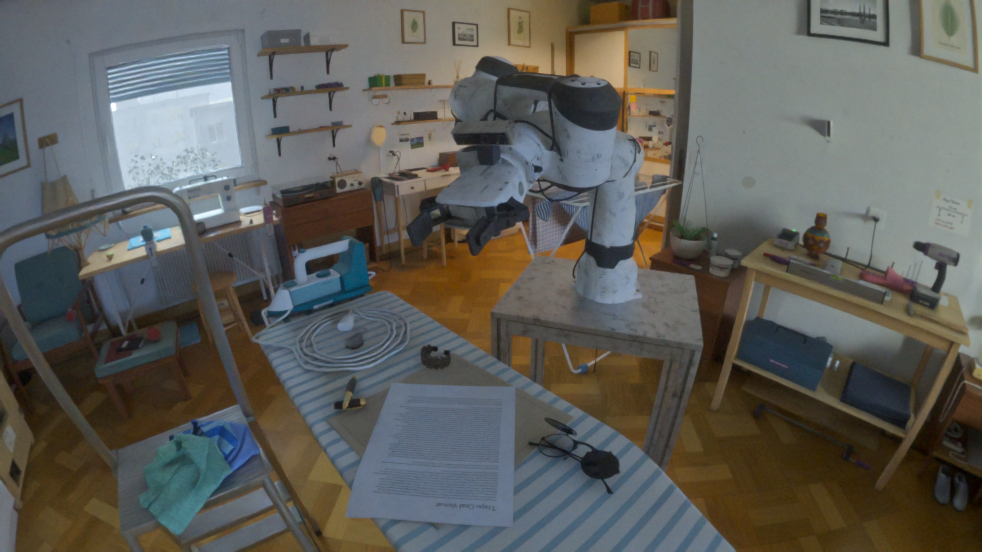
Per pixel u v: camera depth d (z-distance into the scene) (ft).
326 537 4.297
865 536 3.518
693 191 7.190
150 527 1.720
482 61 2.853
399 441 1.962
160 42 7.171
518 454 1.881
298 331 2.944
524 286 3.595
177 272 8.827
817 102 4.992
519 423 2.077
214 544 3.396
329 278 3.395
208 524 3.002
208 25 7.714
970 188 3.435
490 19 12.719
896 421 3.944
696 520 1.465
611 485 1.687
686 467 5.148
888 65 3.919
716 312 6.241
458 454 1.886
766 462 5.006
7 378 6.167
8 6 3.974
